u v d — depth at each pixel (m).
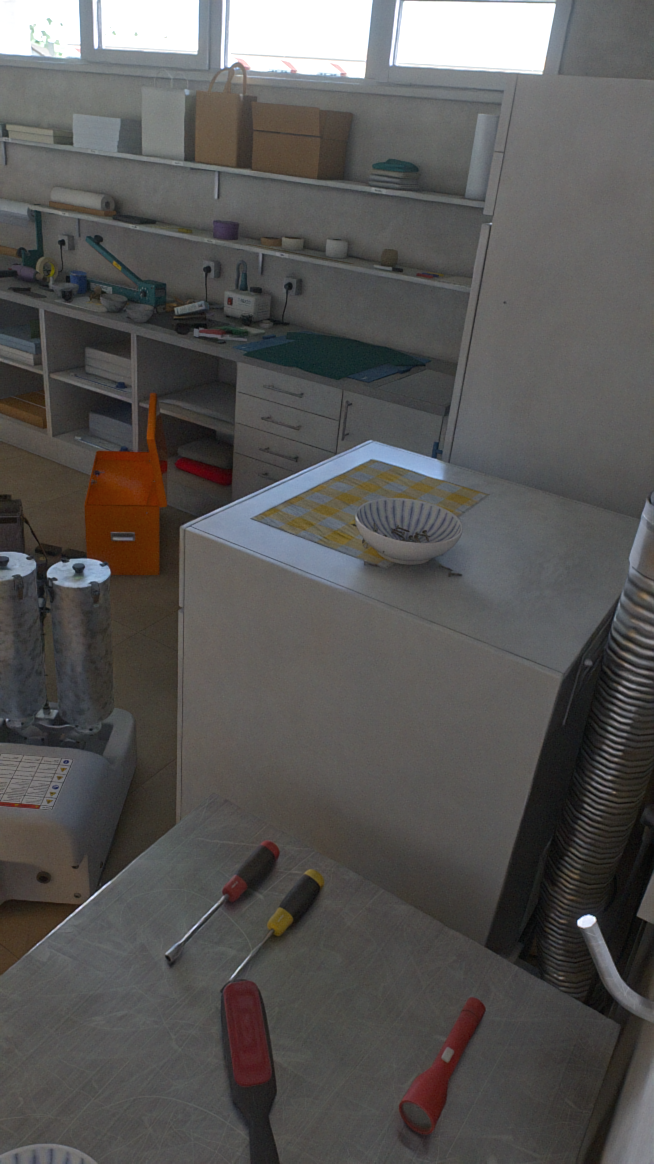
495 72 3.305
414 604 1.121
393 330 3.869
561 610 1.146
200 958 0.981
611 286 1.512
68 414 4.546
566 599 1.177
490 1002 0.967
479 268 1.635
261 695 1.305
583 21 3.012
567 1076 0.897
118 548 3.496
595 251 1.506
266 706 1.307
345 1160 0.802
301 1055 0.890
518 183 1.537
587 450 1.645
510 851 1.139
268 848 1.105
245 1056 0.861
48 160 4.661
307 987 0.961
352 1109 0.845
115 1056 0.870
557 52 3.161
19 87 4.586
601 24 2.985
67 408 4.526
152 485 3.419
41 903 2.053
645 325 1.504
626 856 2.382
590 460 1.649
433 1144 0.823
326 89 3.610
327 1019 0.929
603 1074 0.903
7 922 1.996
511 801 1.106
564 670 1.011
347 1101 0.852
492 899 1.189
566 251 1.533
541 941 1.288
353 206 3.757
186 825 1.165
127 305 3.859
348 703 1.207
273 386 3.538
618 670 1.044
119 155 4.055
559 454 1.680
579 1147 0.834
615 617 1.053
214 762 1.434
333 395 3.387
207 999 0.936
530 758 1.064
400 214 3.650
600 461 1.639
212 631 1.314
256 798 1.406
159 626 3.227
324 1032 0.915
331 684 1.212
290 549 1.234
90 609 2.075
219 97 3.720
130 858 2.204
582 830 1.159
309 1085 0.862
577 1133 0.845
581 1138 0.841
